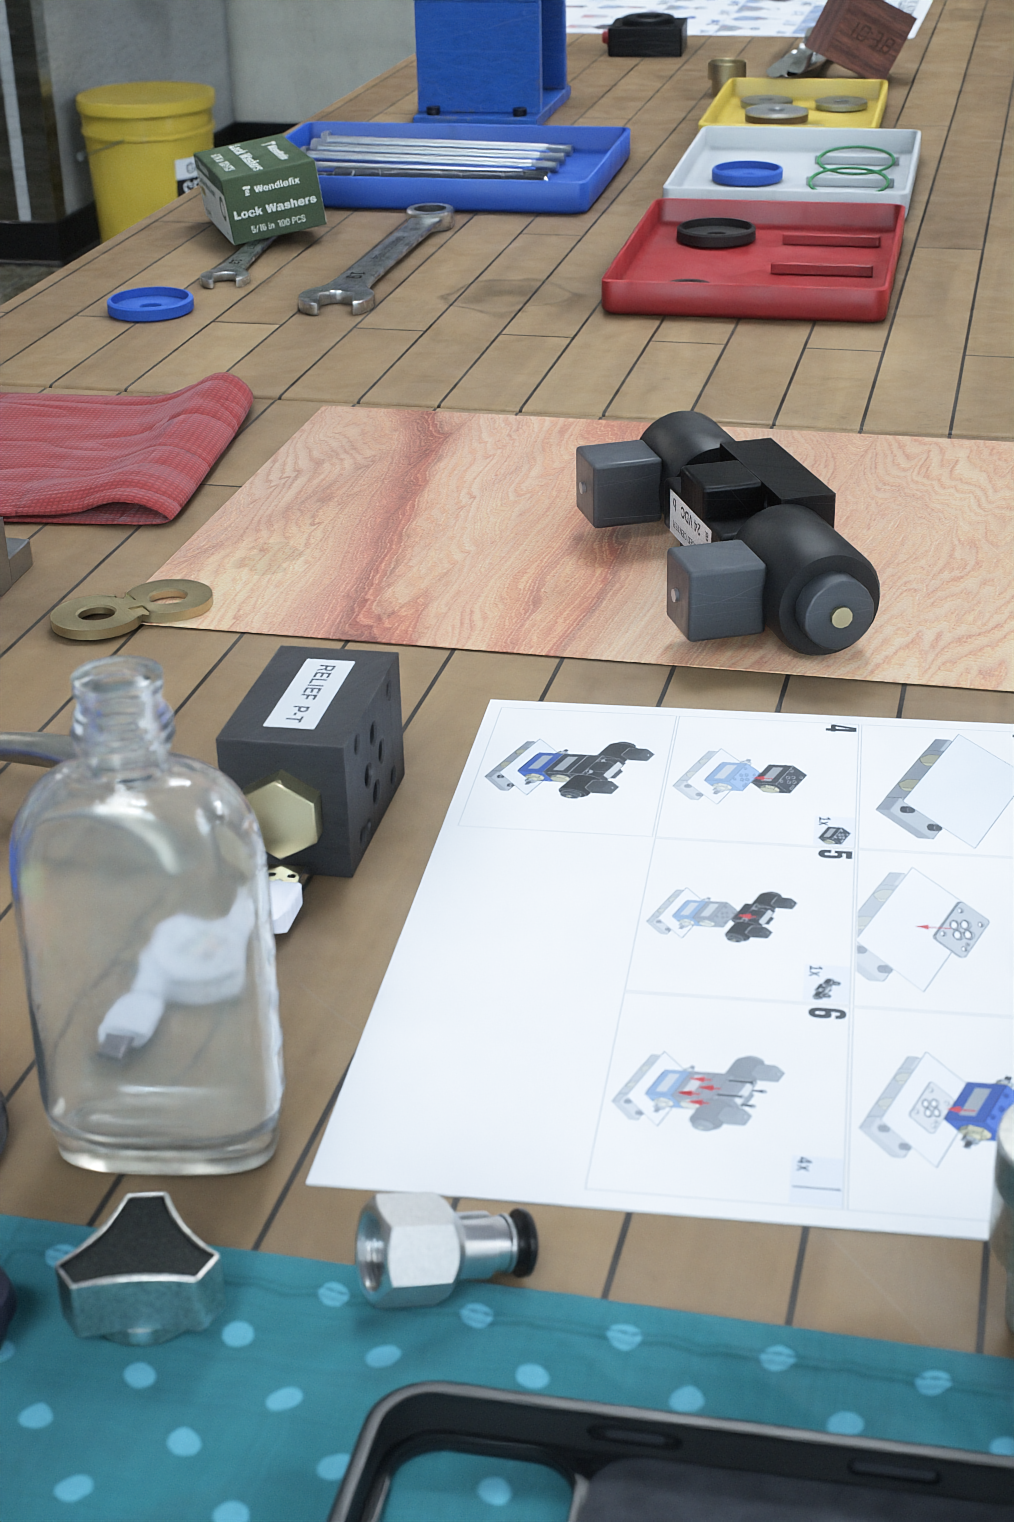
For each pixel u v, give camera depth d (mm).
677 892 656
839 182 1494
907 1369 472
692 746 743
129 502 942
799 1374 471
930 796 707
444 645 822
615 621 839
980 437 1026
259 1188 534
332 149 1610
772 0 2311
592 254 1355
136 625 843
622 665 805
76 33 4994
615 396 1096
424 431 1049
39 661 820
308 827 655
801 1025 591
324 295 1259
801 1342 480
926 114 1734
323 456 1020
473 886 662
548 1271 505
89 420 1060
